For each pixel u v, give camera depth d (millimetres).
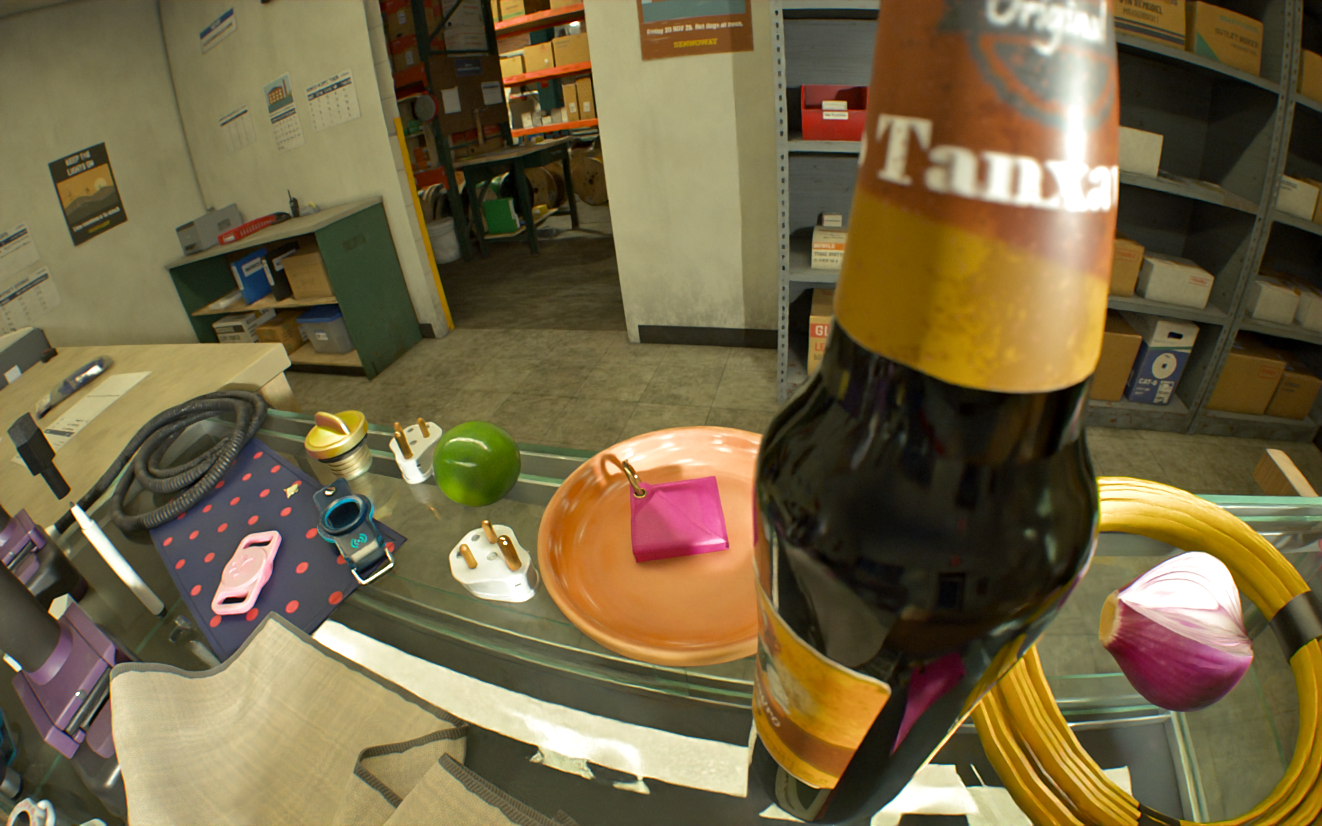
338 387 2531
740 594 241
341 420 329
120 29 1662
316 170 2431
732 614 233
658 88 1870
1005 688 165
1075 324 51
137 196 2222
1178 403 1612
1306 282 1283
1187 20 903
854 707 87
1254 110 972
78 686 120
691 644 219
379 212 2452
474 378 2446
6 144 1177
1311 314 1152
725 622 230
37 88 1255
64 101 1476
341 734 185
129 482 351
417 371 2578
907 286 58
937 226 52
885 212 58
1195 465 1439
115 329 2232
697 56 1762
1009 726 162
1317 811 65
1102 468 1523
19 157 1294
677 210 2159
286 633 230
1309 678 115
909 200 54
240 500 332
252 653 217
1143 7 918
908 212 55
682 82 1836
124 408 517
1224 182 1234
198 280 2814
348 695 203
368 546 277
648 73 1842
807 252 1909
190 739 148
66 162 1632
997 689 179
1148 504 223
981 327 54
